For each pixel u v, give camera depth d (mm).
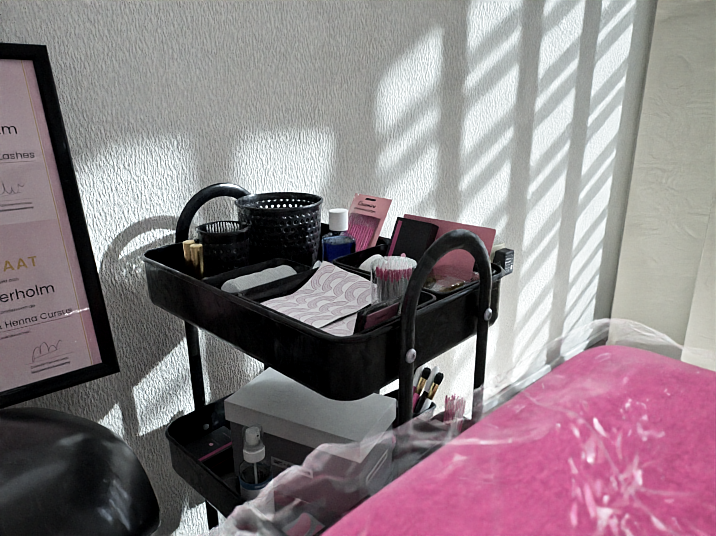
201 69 846
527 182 1532
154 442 941
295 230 786
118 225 817
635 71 1812
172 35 806
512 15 1319
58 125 697
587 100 1648
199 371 880
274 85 937
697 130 1668
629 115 1857
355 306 622
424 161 1231
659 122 1680
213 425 917
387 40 1079
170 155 845
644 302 1856
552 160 1594
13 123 672
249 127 923
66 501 542
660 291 1835
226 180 918
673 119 1670
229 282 665
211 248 717
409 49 1123
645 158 1718
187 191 877
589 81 1630
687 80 1632
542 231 1649
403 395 547
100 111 765
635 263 1822
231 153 912
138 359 887
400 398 548
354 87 1052
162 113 822
